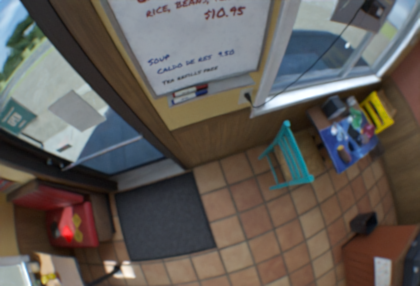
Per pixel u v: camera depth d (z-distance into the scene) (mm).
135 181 1653
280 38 416
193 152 1226
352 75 896
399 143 1032
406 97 770
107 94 423
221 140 1178
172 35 331
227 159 1684
